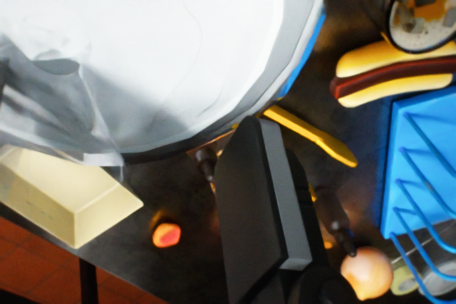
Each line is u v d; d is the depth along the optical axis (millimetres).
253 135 115
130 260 719
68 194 616
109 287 2217
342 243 668
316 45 571
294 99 611
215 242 740
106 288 2216
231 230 117
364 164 714
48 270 2057
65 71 110
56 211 611
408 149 690
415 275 746
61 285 2132
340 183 727
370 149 698
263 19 102
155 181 638
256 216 107
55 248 1989
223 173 126
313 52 576
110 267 718
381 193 764
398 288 922
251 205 110
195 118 118
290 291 95
